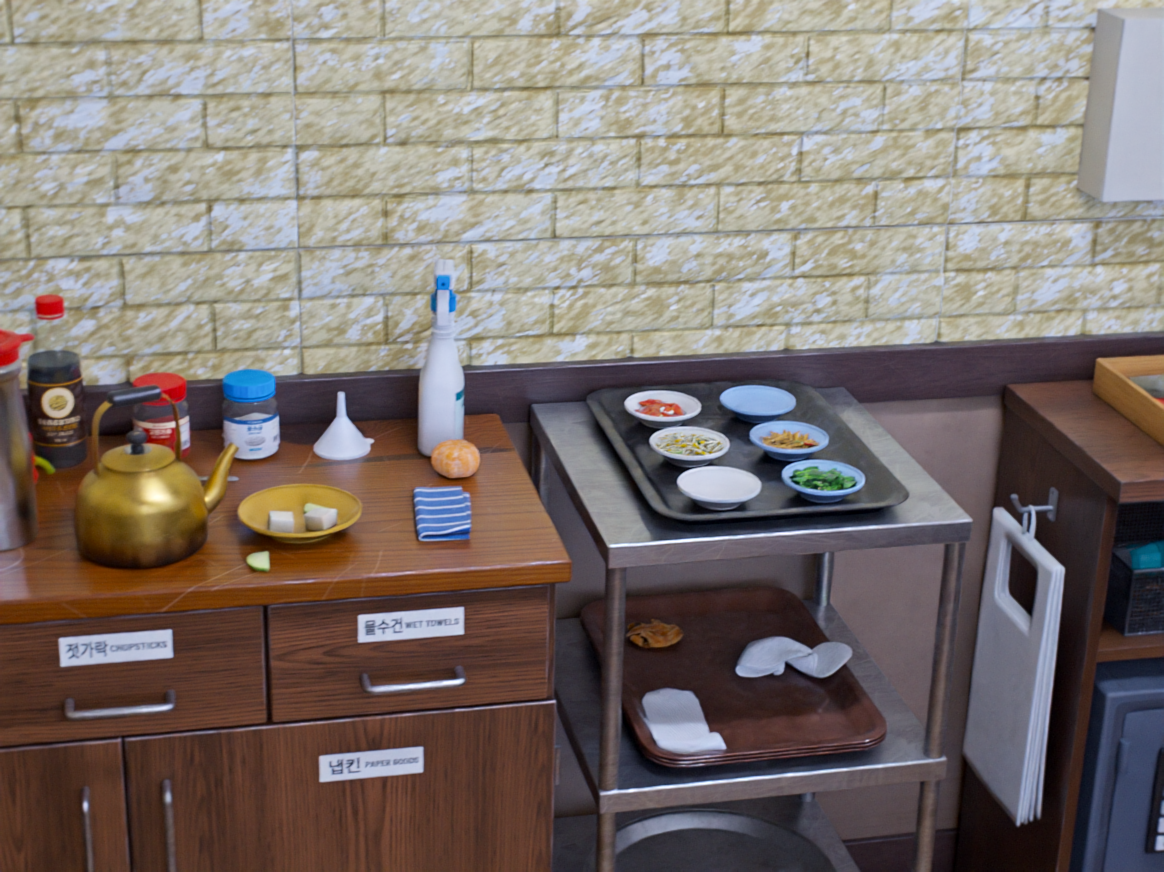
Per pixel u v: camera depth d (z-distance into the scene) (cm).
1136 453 263.6
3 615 215.7
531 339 271.6
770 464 253.3
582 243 267.9
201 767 229.0
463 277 265.8
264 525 232.9
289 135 253.5
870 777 250.3
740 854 289.0
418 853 239.7
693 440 254.0
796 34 264.3
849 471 246.6
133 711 220.5
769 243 273.6
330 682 228.7
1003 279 283.7
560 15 256.0
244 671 225.8
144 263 255.5
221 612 222.5
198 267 257.2
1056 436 272.0
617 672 236.8
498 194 263.2
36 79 244.1
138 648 221.8
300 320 262.8
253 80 250.0
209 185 253.6
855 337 281.8
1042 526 278.8
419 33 252.6
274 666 226.4
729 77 263.7
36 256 252.3
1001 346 285.2
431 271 264.4
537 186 263.4
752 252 273.6
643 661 270.8
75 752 224.8
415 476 249.9
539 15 255.0
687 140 266.0
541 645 233.0
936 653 246.9
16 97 244.6
